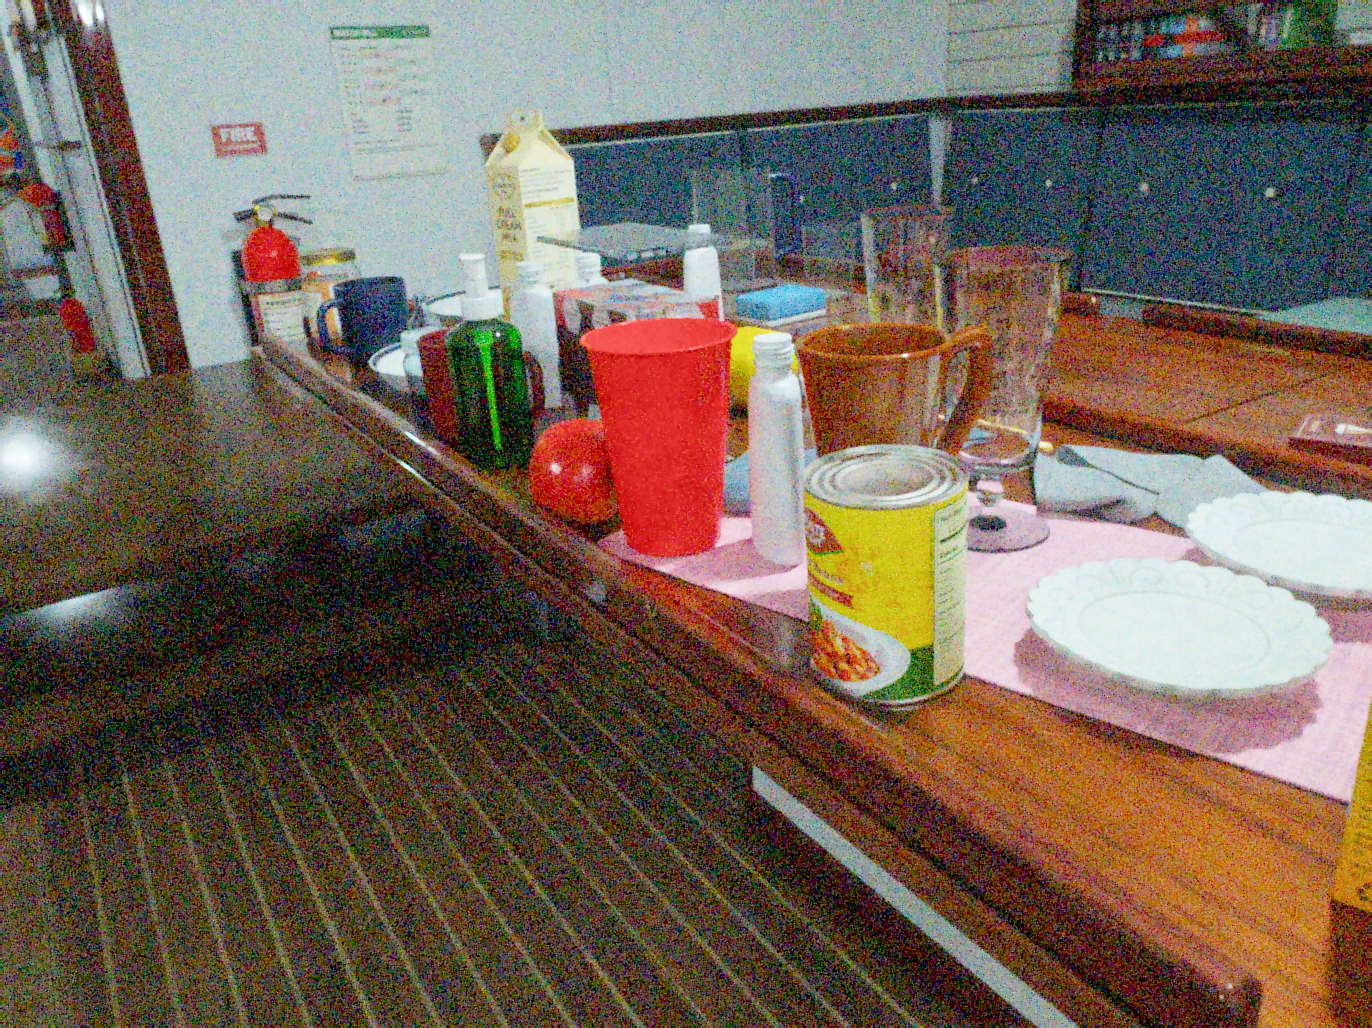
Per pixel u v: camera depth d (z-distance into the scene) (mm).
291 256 2082
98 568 1501
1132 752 441
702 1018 1226
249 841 1576
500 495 696
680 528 639
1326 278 2189
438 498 799
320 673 2039
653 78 2520
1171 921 315
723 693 491
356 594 1929
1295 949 339
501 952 1338
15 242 9324
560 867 1480
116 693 1680
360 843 1556
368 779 1704
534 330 961
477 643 2112
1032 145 2736
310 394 1105
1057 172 2683
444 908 1418
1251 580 520
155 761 1792
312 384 1090
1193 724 453
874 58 2855
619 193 2471
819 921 1353
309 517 1642
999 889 357
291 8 2062
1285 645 470
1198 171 2372
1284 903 357
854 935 1327
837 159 2789
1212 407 866
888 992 1241
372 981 1307
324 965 1337
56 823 1648
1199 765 430
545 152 1149
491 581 1990
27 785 1749
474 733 1810
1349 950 337
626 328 664
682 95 2575
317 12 2088
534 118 1136
